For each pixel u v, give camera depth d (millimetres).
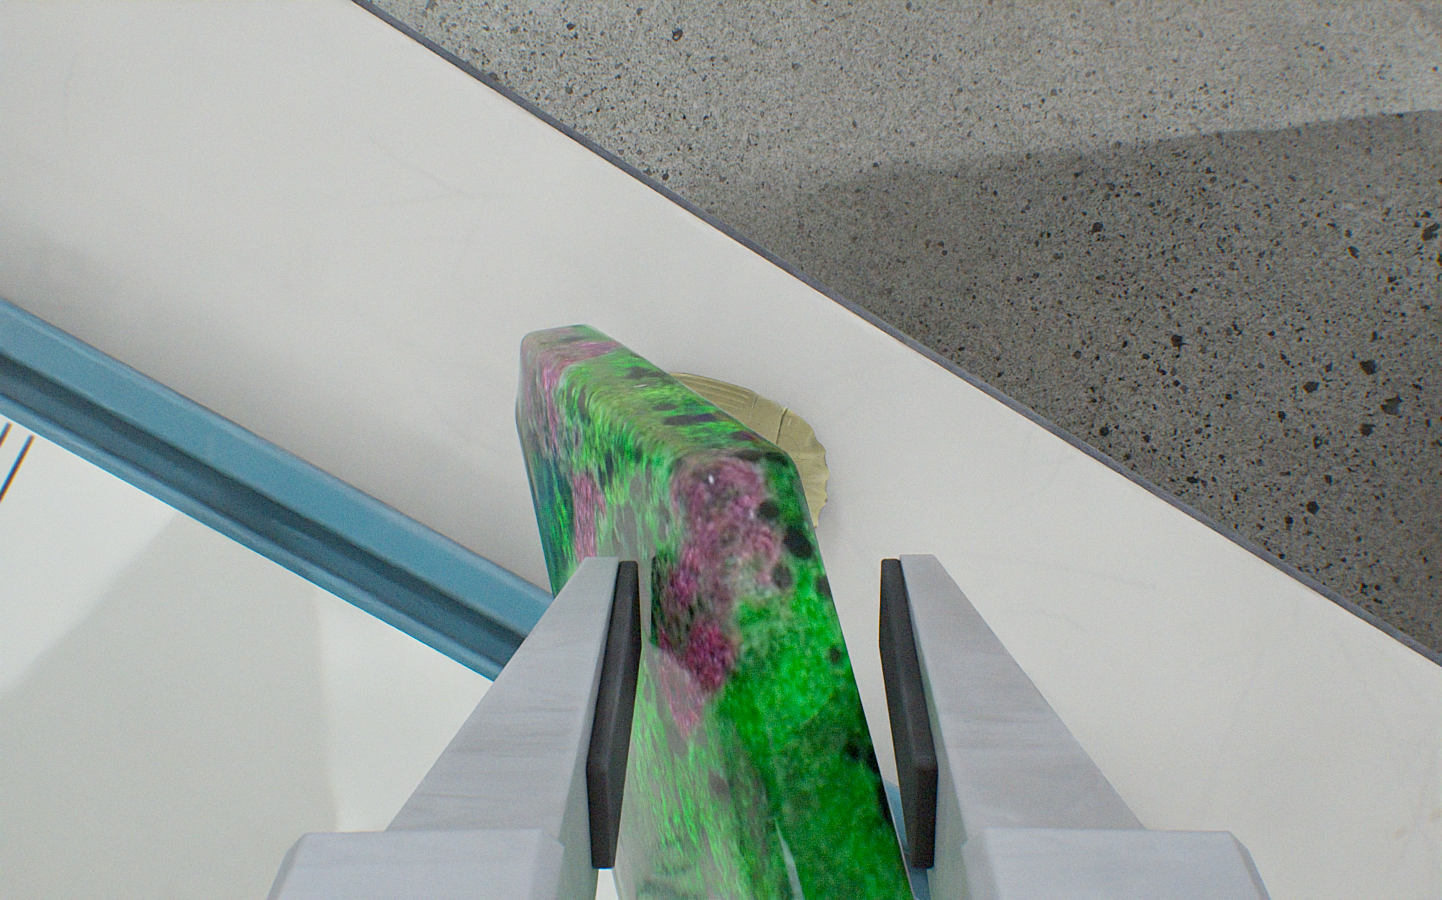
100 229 286
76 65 291
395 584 265
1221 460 1128
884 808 125
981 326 1149
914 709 120
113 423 271
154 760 257
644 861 164
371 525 261
